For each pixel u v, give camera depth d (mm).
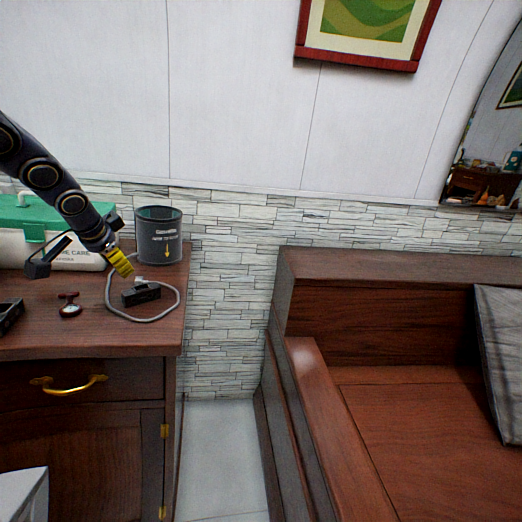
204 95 896
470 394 1072
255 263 1143
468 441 920
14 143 360
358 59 895
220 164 980
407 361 1143
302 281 932
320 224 1113
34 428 704
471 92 1000
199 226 1053
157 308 723
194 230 1057
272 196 1045
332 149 1010
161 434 771
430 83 970
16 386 652
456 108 1012
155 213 939
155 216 943
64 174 417
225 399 1409
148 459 802
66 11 794
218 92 898
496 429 973
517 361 925
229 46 856
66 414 703
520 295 976
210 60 863
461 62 960
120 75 850
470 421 979
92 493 828
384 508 623
